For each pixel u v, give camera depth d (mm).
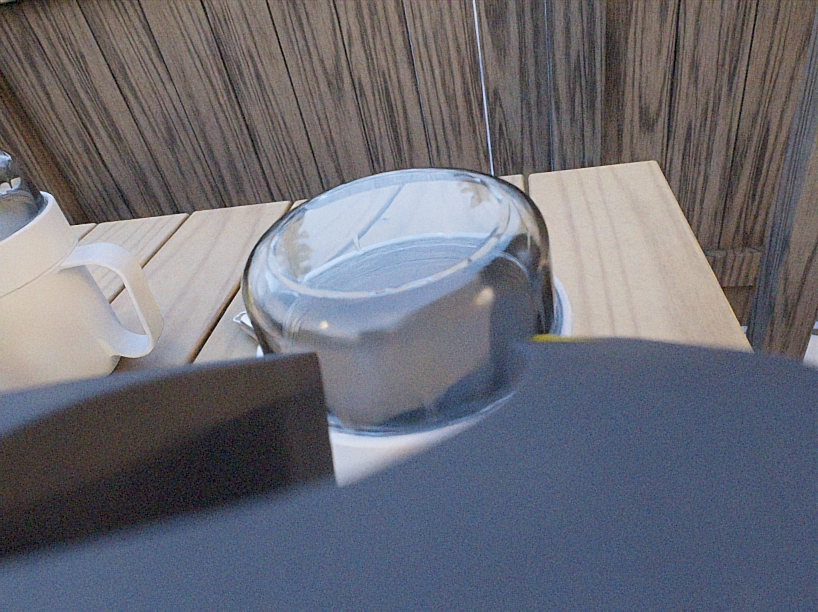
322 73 1045
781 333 904
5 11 1046
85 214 1315
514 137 1073
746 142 1023
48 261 330
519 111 1042
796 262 823
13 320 326
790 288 851
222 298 451
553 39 917
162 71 1082
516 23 952
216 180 1213
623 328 338
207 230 561
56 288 340
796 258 819
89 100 1137
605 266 392
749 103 982
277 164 1172
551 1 884
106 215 1309
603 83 950
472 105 1045
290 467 80
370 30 986
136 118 1150
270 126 1122
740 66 947
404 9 975
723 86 969
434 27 971
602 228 431
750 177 1062
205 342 417
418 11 959
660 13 913
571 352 54
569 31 907
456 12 952
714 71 957
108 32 1049
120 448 55
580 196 478
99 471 52
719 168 1058
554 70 946
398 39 990
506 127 1064
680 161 1060
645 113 1013
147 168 1218
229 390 70
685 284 360
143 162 1210
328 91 1065
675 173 1075
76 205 1290
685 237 402
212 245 532
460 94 1036
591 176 503
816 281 838
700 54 943
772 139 1014
